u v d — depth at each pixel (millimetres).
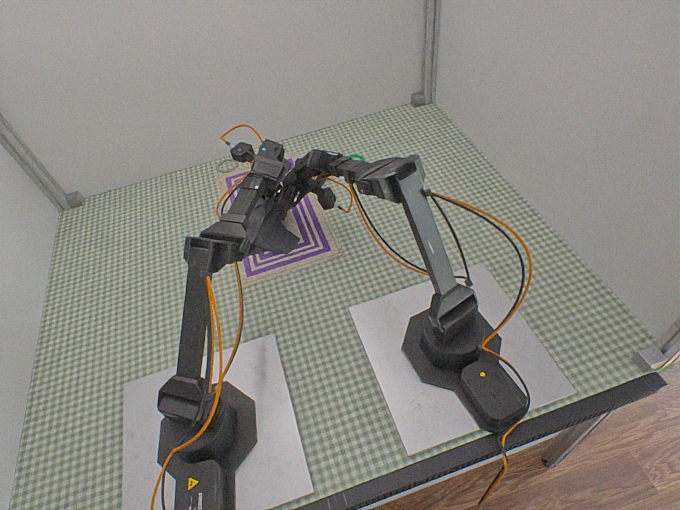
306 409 909
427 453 824
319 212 1278
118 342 1078
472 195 1249
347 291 1089
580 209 1011
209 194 1403
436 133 1458
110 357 1052
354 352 978
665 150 755
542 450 1552
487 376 840
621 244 922
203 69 1291
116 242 1313
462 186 1278
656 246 837
